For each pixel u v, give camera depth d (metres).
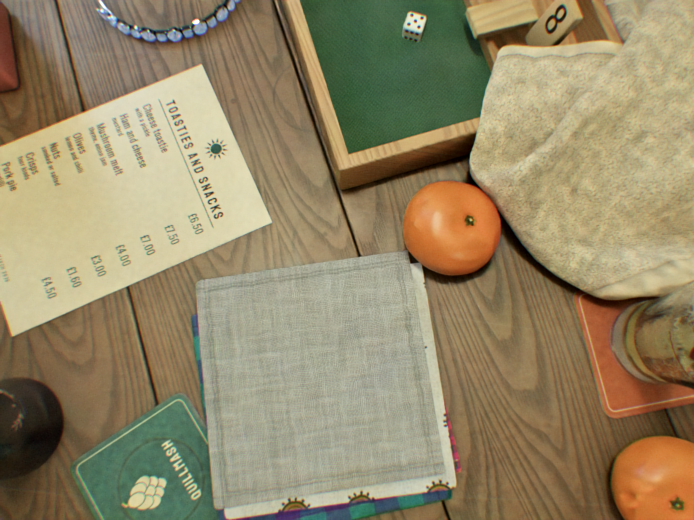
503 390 0.396
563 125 0.359
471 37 0.442
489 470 0.386
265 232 0.420
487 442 0.389
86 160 0.431
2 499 0.382
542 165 0.359
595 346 0.401
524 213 0.375
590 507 0.381
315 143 0.434
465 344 0.403
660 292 0.370
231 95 0.442
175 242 0.417
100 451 0.387
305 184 0.427
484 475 0.385
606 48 0.378
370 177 0.415
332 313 0.403
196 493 0.381
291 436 0.386
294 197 0.425
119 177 0.428
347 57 0.438
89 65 0.448
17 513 0.380
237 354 0.397
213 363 0.396
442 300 0.409
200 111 0.439
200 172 0.428
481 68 0.436
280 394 0.392
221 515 0.376
